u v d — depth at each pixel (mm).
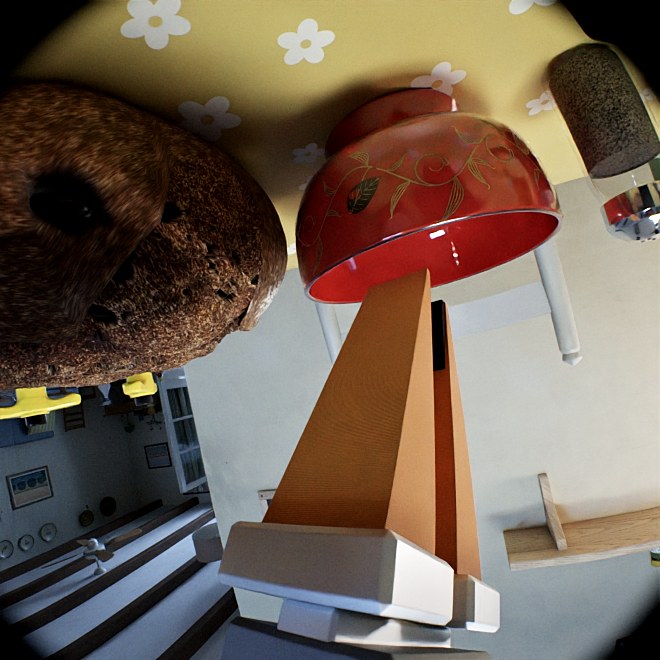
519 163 123
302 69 127
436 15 111
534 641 928
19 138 84
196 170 126
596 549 751
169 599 2942
